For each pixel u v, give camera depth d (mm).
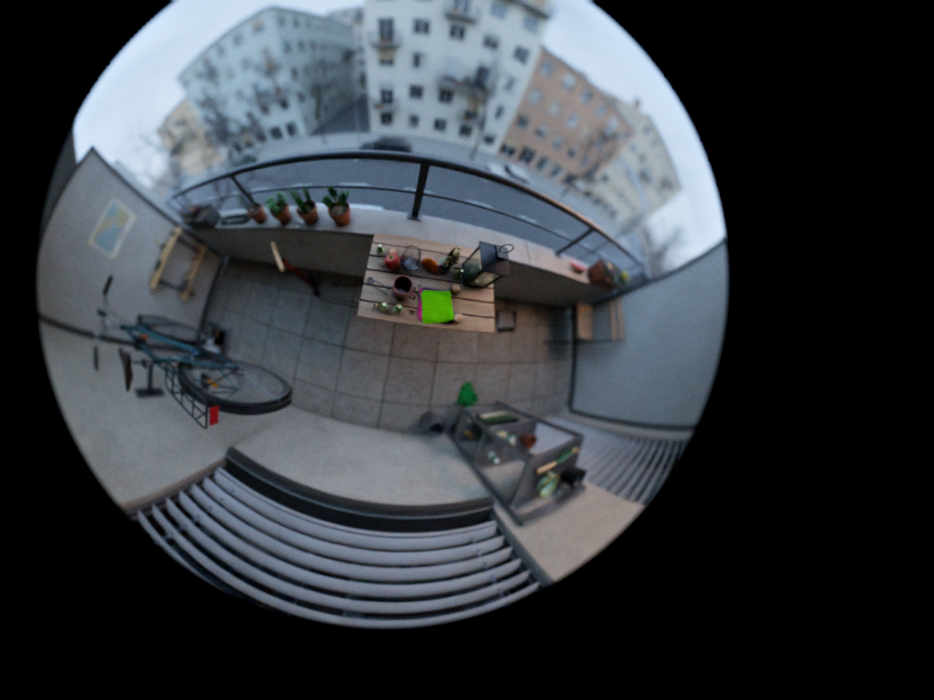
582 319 861
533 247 820
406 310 683
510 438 572
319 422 978
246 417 685
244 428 575
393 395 1172
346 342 1333
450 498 346
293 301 1462
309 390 1177
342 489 396
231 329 1347
